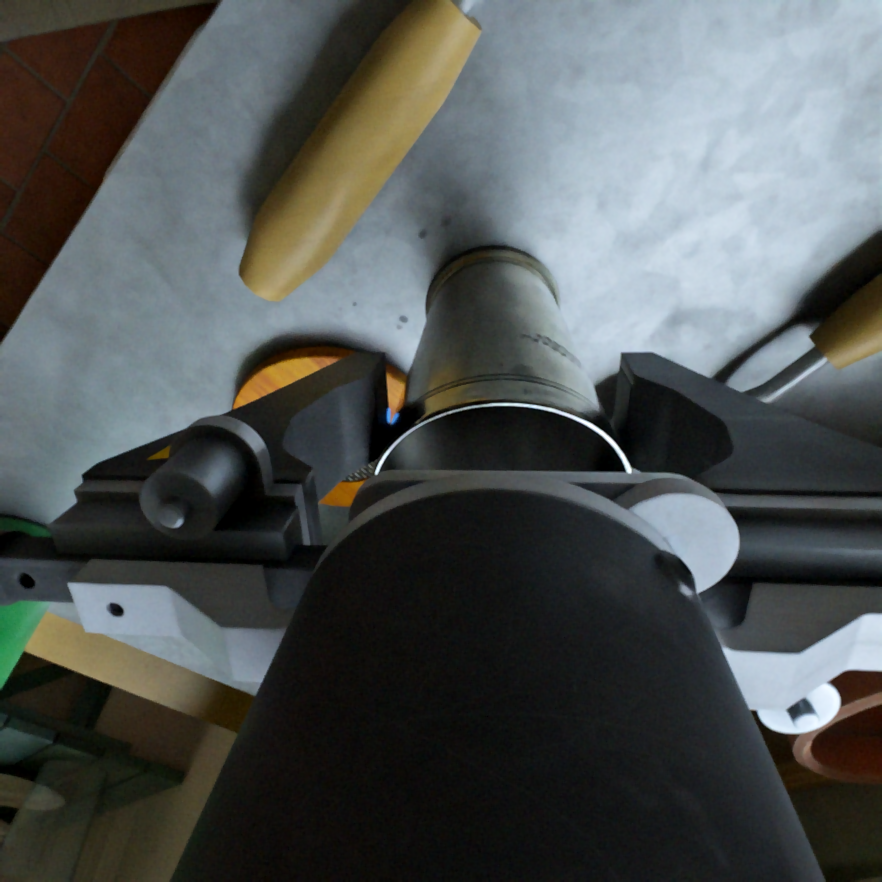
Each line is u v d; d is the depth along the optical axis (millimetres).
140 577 93
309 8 178
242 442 97
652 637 51
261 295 219
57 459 318
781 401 272
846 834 354
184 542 97
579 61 185
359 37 183
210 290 245
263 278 212
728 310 241
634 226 219
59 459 318
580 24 178
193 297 247
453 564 56
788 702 79
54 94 926
